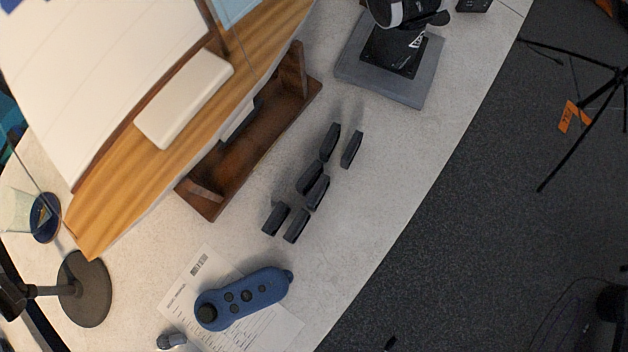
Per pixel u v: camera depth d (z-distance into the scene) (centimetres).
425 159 43.9
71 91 18.9
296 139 45.4
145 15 20.6
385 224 41.9
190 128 29.7
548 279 107.7
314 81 46.1
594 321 100.6
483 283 109.4
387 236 41.5
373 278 112.2
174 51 25.3
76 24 16.3
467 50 48.3
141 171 28.8
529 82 129.7
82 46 17.7
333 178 43.8
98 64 19.7
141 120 28.6
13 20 11.5
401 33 37.4
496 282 109.1
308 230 42.2
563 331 101.4
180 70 29.9
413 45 40.0
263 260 41.4
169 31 23.5
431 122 45.3
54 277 41.5
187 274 41.2
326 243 41.7
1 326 39.0
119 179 28.7
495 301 107.3
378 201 42.8
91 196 28.4
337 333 107.8
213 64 29.8
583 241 110.2
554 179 117.8
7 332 38.7
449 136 44.6
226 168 43.3
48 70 16.2
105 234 27.3
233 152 43.9
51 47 15.5
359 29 47.9
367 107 46.2
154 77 25.2
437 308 108.2
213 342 38.8
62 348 43.5
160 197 28.8
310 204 38.5
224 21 28.1
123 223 27.5
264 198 43.5
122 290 40.9
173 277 41.2
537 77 130.3
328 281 40.4
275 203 43.3
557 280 107.2
